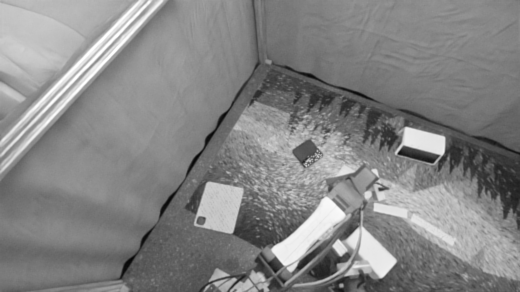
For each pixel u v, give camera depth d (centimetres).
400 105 115.3
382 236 95.9
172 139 90.0
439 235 95.4
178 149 96.2
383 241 95.2
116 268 90.5
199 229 98.8
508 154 107.4
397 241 95.1
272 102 120.7
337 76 117.5
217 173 107.5
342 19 92.2
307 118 116.8
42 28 72.9
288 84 124.6
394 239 95.4
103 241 76.6
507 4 67.7
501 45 76.4
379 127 114.0
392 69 100.9
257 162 109.0
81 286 72.9
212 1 78.6
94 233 72.5
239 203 101.1
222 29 90.1
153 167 84.5
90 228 70.5
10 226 49.8
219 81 101.4
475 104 98.3
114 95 59.5
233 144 112.6
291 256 57.9
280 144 112.0
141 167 79.2
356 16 89.1
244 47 109.1
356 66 108.8
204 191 103.4
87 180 62.7
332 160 108.4
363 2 84.1
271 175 106.5
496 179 103.3
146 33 61.4
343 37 98.3
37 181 50.5
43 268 61.8
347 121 115.6
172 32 68.2
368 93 118.8
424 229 96.5
